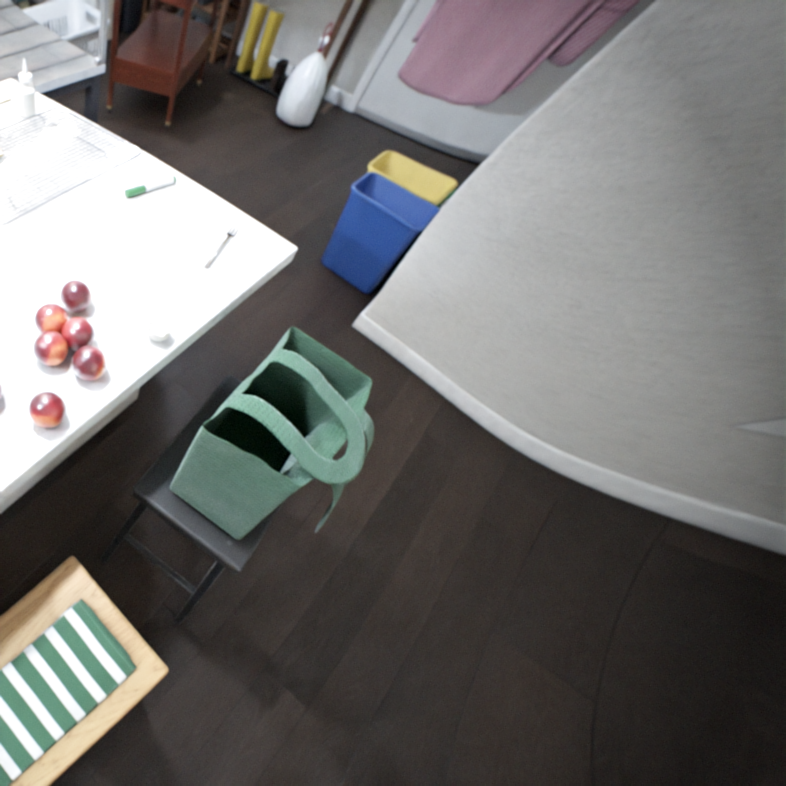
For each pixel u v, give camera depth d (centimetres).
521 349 169.1
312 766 129.1
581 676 150.6
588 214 143.9
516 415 184.3
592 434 174.5
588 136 138.2
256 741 131.3
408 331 198.1
